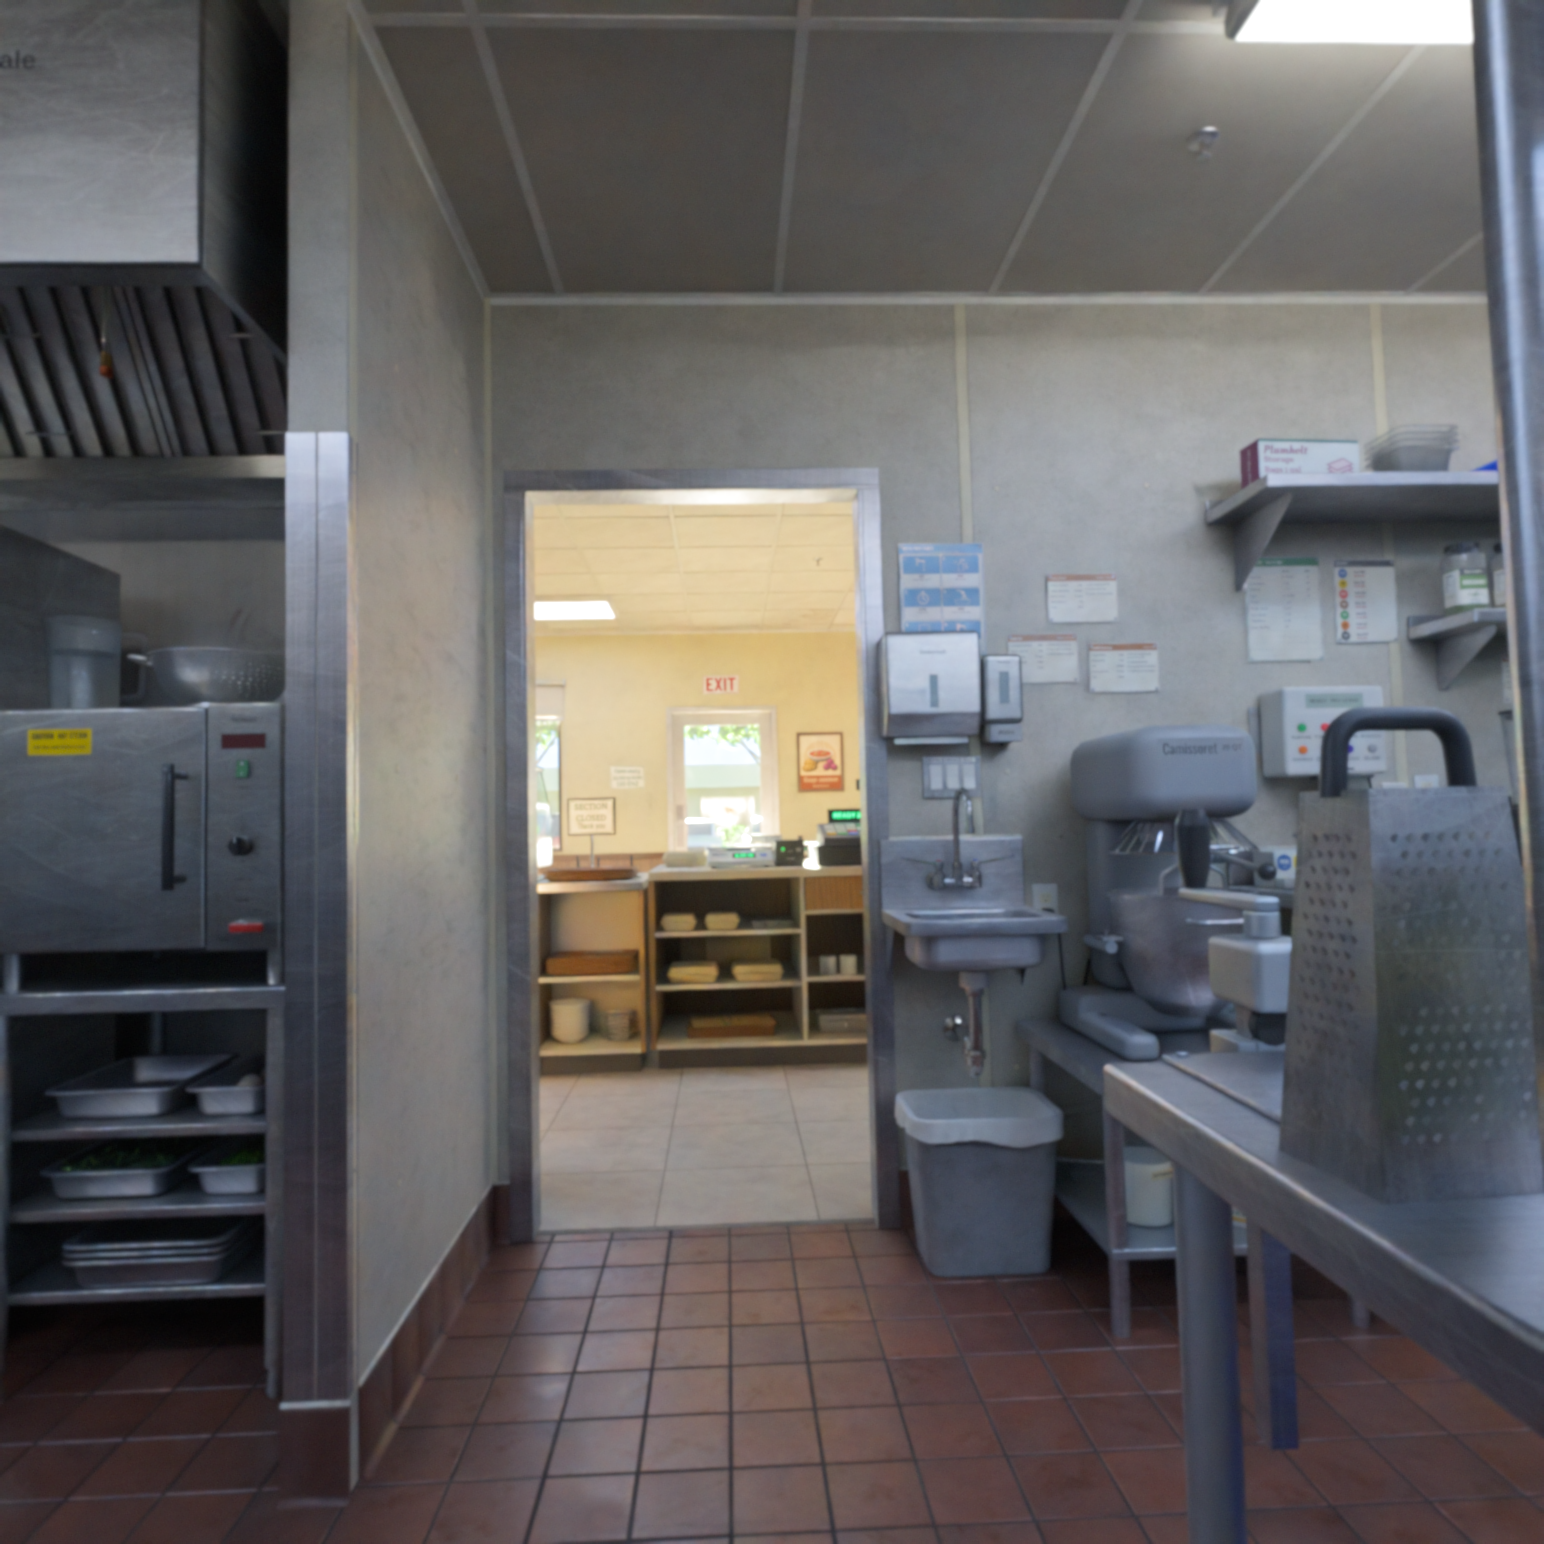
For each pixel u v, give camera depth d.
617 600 7.520
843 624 8.627
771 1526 1.532
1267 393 2.821
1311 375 2.829
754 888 5.174
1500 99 0.382
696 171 2.243
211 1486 1.656
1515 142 0.378
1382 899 0.512
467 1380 1.958
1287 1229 0.529
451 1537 1.523
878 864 2.698
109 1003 1.914
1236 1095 0.677
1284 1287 0.801
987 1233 2.353
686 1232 2.649
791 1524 1.535
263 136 1.765
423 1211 2.046
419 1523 1.556
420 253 2.160
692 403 2.756
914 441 2.774
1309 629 2.782
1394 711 0.547
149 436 2.500
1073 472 2.787
